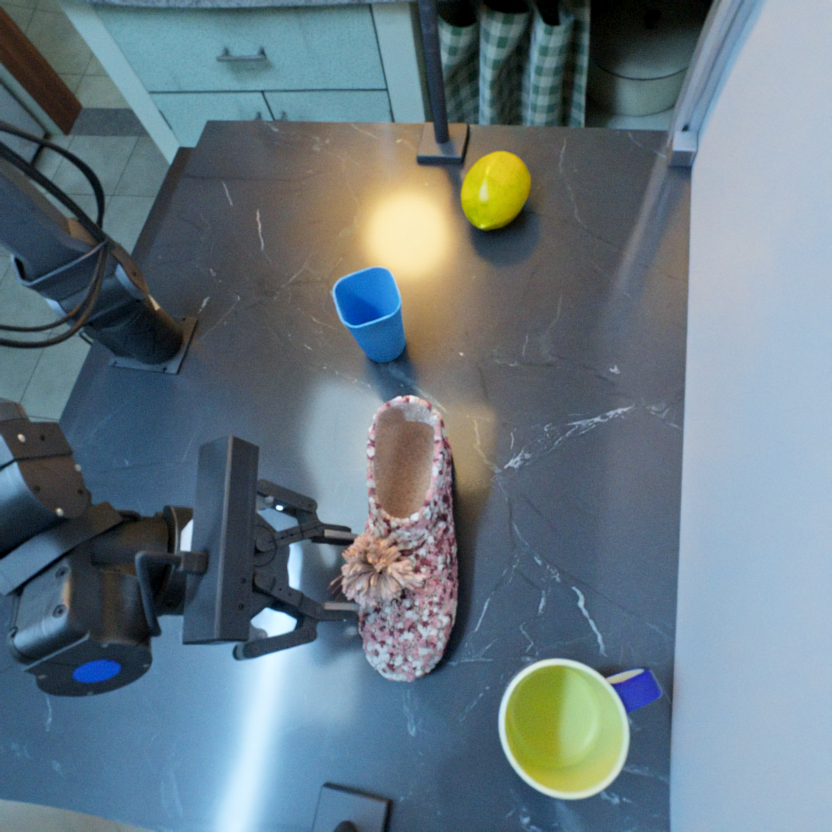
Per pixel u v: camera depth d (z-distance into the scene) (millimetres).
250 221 758
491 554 554
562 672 501
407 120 1210
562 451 581
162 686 553
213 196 785
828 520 282
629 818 461
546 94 1085
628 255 654
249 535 351
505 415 604
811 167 359
